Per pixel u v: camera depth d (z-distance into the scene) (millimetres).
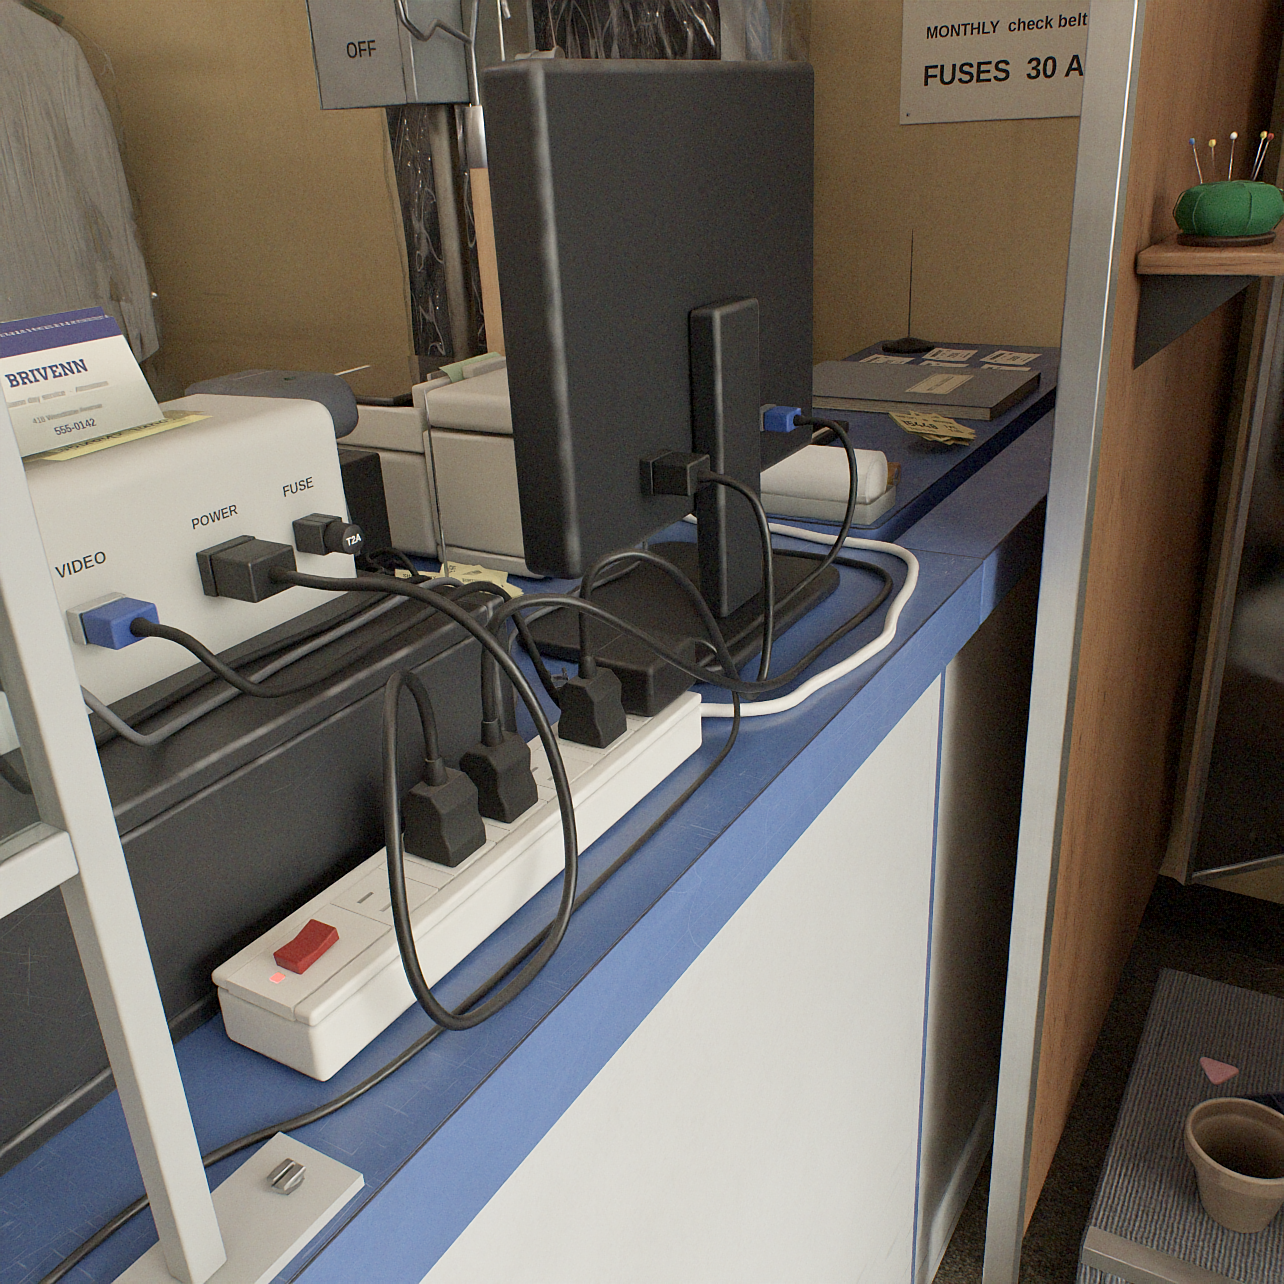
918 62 1690
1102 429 939
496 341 1140
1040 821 1034
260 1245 394
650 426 746
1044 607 964
